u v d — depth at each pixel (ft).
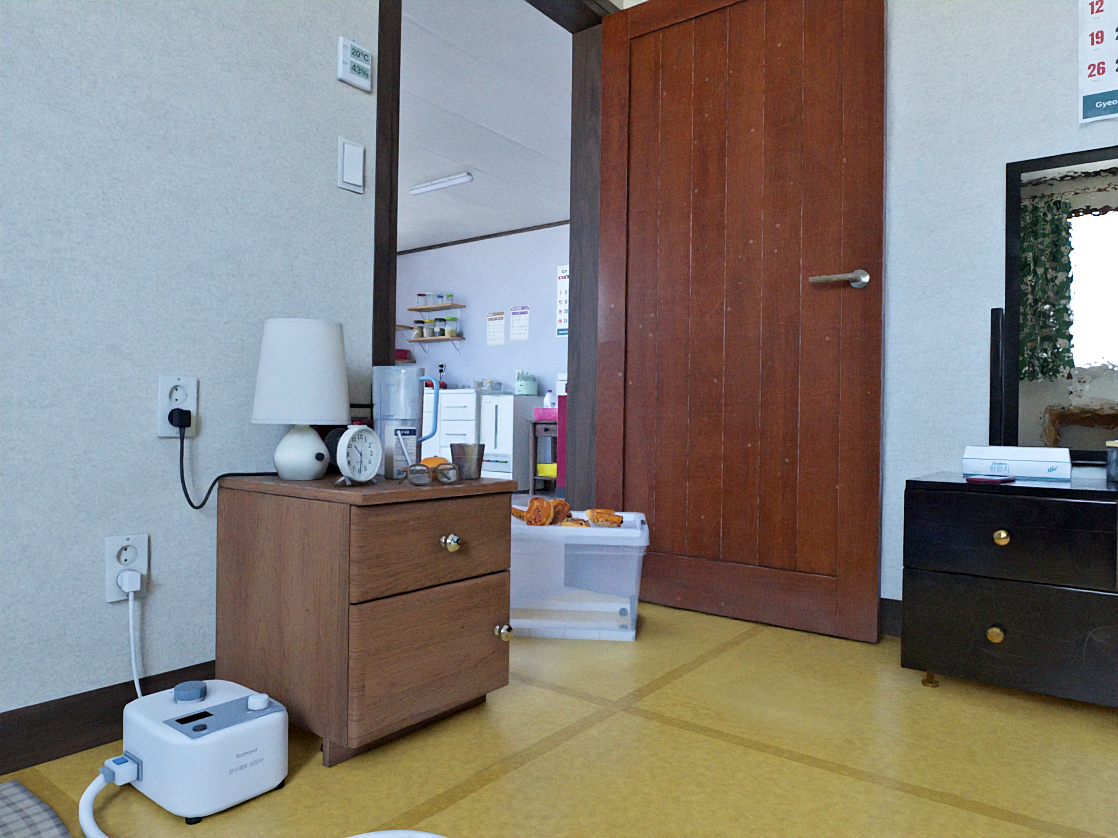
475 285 22.658
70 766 4.120
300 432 4.784
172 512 4.735
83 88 4.286
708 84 7.733
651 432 8.109
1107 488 5.026
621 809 3.788
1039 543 5.027
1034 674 5.033
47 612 4.177
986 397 6.548
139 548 4.544
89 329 4.335
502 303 21.987
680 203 7.920
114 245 4.437
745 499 7.448
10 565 4.032
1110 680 4.776
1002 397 6.386
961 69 6.683
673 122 7.979
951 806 3.844
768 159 7.334
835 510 6.911
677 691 5.474
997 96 6.509
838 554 6.856
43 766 4.110
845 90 6.852
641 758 4.371
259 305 5.198
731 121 7.574
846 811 3.789
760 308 7.372
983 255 6.570
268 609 4.547
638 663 6.099
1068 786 4.061
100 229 4.374
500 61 11.351
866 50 6.740
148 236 4.594
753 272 7.419
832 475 6.931
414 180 17.151
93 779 3.980
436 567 4.512
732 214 7.560
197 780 3.560
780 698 5.358
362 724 4.082
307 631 4.301
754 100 7.426
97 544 4.383
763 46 7.372
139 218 4.549
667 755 4.415
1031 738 4.694
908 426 6.936
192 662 4.846
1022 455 5.896
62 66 4.196
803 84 7.126
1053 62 6.254
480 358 22.501
